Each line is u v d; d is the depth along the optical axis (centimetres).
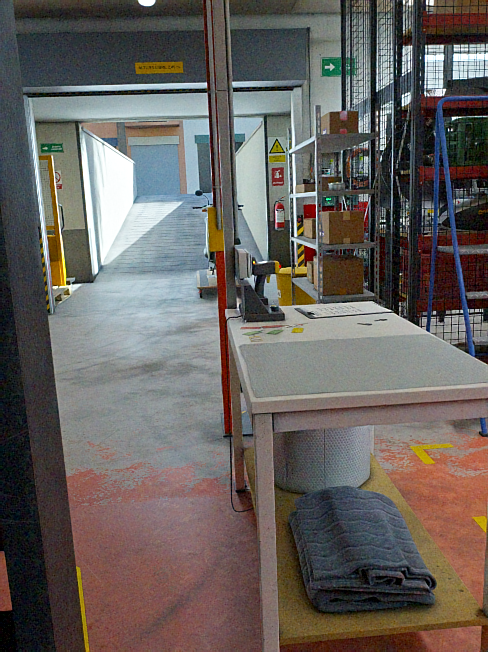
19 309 17.6
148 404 375.2
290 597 158.4
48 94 662.3
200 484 265.4
